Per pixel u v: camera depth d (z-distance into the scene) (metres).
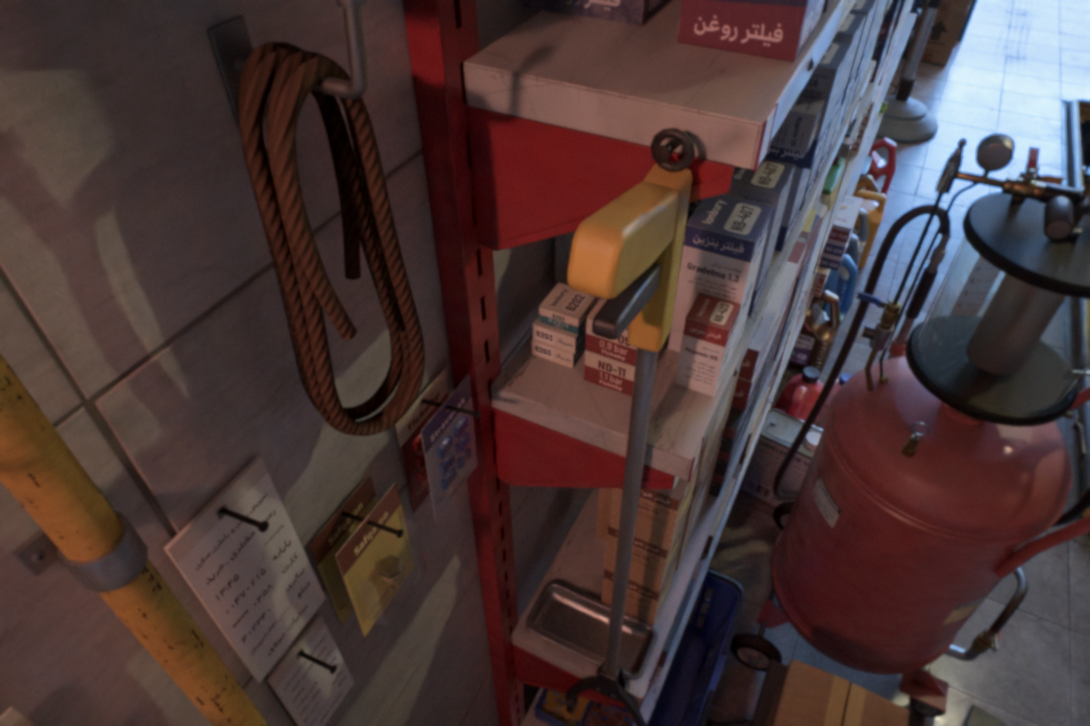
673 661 1.712
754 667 1.686
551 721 1.299
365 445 0.577
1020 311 1.059
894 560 1.277
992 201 1.066
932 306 2.677
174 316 0.370
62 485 0.294
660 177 0.431
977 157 1.018
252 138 0.337
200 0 0.328
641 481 0.681
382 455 0.607
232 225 0.385
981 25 4.809
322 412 0.461
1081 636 1.760
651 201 0.389
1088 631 1.770
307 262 0.365
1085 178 3.490
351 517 0.562
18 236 0.289
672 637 1.367
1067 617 1.796
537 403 0.683
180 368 0.383
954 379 1.144
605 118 0.463
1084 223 1.024
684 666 1.704
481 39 0.545
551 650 1.041
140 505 0.389
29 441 0.276
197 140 0.350
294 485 0.508
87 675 0.392
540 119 0.485
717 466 1.186
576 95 0.462
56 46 0.280
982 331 1.127
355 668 0.686
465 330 0.625
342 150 0.389
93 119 0.301
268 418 0.460
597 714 1.327
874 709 1.089
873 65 1.268
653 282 0.450
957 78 4.181
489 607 0.974
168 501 0.405
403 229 0.530
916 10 4.488
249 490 0.457
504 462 0.772
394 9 0.447
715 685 1.449
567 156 0.493
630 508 0.670
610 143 0.471
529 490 1.006
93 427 0.347
